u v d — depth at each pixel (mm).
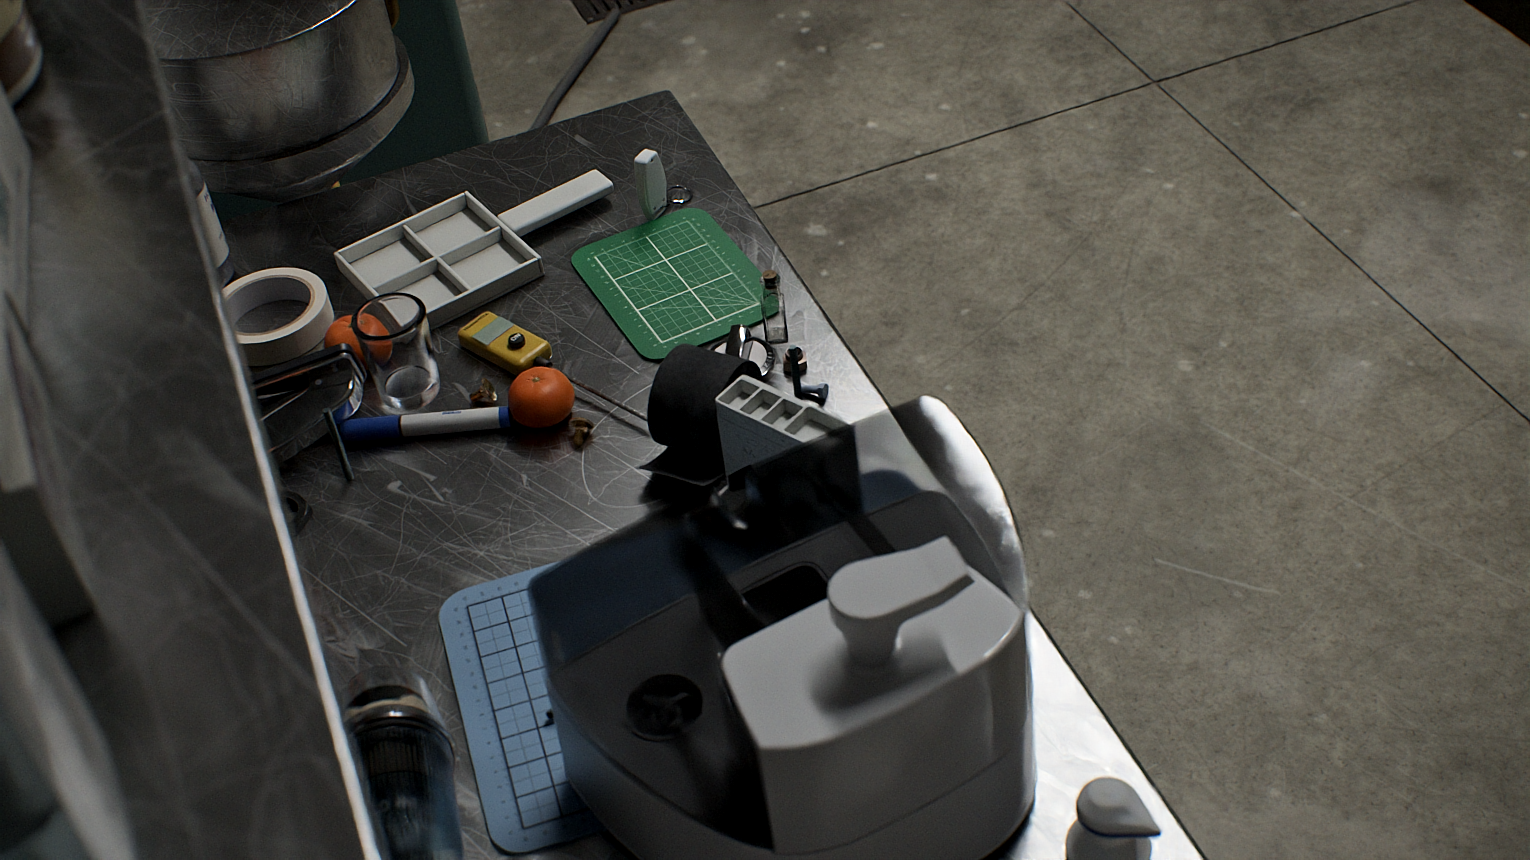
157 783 562
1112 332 2833
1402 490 2529
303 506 1405
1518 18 3372
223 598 618
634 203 1673
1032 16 3543
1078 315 2871
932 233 3064
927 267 2997
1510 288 2819
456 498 1407
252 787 557
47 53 907
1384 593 2397
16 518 584
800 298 1547
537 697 1250
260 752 567
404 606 1329
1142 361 2777
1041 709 1204
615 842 1160
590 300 1573
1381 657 2320
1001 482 2616
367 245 1641
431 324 1559
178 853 542
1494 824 2126
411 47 2183
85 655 604
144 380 709
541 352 1505
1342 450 2597
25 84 873
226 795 556
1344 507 2516
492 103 3500
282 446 1434
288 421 1443
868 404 1441
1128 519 2539
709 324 1528
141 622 613
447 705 1256
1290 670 2319
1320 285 2868
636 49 3596
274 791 555
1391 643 2335
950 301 2927
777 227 3118
